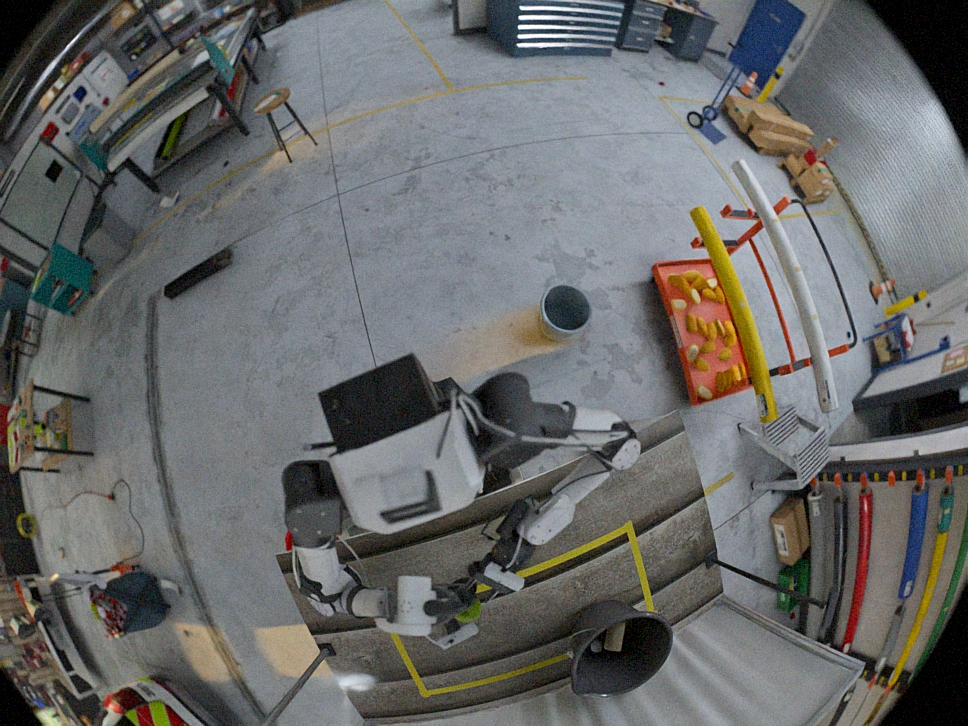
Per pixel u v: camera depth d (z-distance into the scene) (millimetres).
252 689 1500
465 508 1052
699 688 551
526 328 1992
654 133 2340
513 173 2242
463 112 2421
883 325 1675
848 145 1665
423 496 461
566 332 1700
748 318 1312
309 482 602
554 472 1063
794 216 2144
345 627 967
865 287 1955
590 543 1005
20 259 1310
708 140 2340
